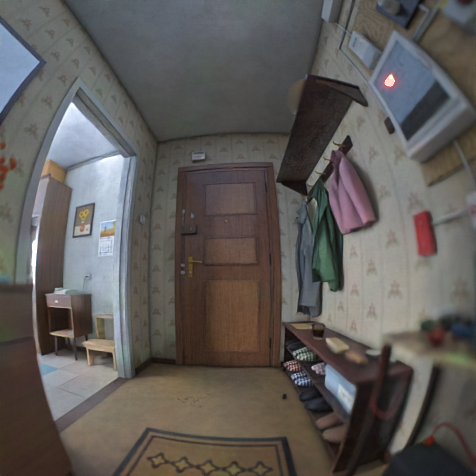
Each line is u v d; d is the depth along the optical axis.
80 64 0.590
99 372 1.583
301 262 1.602
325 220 1.206
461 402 0.208
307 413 1.015
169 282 1.976
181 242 1.972
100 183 2.126
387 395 0.507
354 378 0.545
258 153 1.902
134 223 1.691
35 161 0.616
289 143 1.174
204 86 1.265
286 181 1.730
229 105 1.509
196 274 1.946
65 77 0.549
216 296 1.913
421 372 0.446
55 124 0.649
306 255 1.569
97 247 2.095
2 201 0.493
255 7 0.409
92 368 1.648
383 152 0.595
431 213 0.414
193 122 1.751
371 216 0.731
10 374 0.349
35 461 0.306
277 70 1.030
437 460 0.145
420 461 0.188
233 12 0.479
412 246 0.540
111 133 1.233
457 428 0.175
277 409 1.105
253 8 0.422
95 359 1.893
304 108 0.825
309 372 1.052
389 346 0.383
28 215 0.642
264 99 1.398
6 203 0.516
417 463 0.189
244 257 1.891
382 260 0.746
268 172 1.873
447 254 0.364
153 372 1.713
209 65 1.027
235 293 1.893
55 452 0.410
